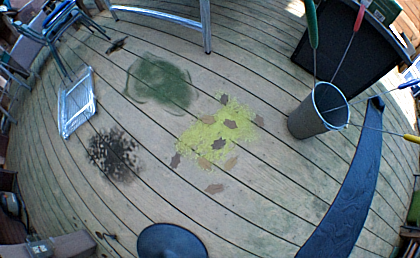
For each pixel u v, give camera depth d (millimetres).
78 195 651
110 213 636
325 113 636
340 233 576
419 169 611
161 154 735
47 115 814
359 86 634
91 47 1006
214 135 760
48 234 505
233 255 590
